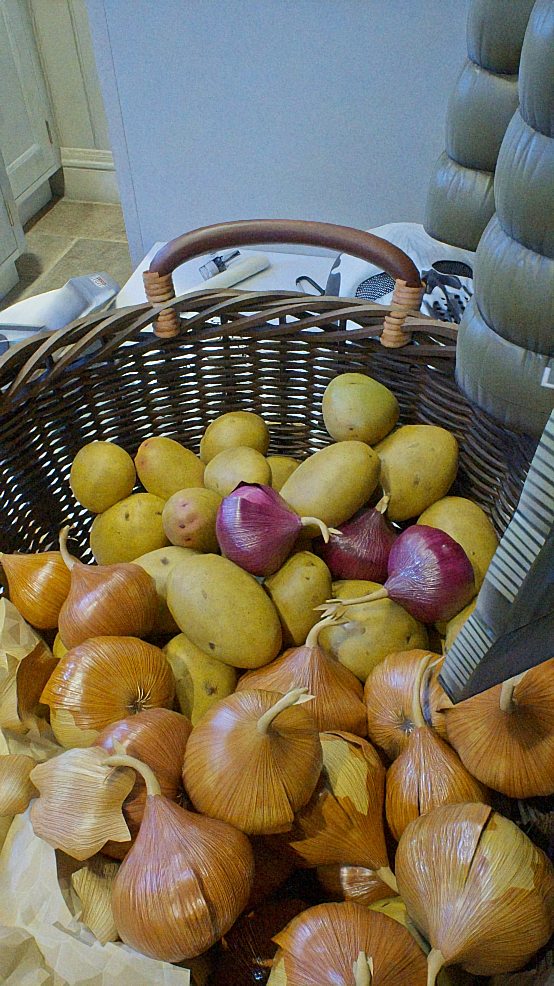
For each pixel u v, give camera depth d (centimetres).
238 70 92.6
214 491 55.3
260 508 47.4
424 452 53.9
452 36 84.6
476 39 37.2
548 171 32.0
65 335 54.8
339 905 33.3
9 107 200.6
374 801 39.8
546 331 36.2
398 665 45.3
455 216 42.1
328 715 44.3
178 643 48.3
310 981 30.3
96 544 58.1
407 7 83.7
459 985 36.7
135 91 97.4
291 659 46.3
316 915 32.6
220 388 63.2
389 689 44.8
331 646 48.9
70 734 41.3
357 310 56.5
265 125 96.4
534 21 30.5
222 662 48.0
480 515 53.7
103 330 56.2
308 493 50.8
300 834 38.7
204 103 96.4
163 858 32.2
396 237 84.0
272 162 99.6
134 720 38.0
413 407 60.1
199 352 61.2
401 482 53.9
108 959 32.8
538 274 34.9
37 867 35.5
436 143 93.0
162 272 57.4
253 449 56.2
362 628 47.7
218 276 100.0
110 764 34.6
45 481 59.0
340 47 88.1
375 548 51.9
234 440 59.4
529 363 38.0
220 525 47.6
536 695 37.3
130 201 108.6
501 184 34.8
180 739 38.4
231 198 104.6
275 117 95.4
